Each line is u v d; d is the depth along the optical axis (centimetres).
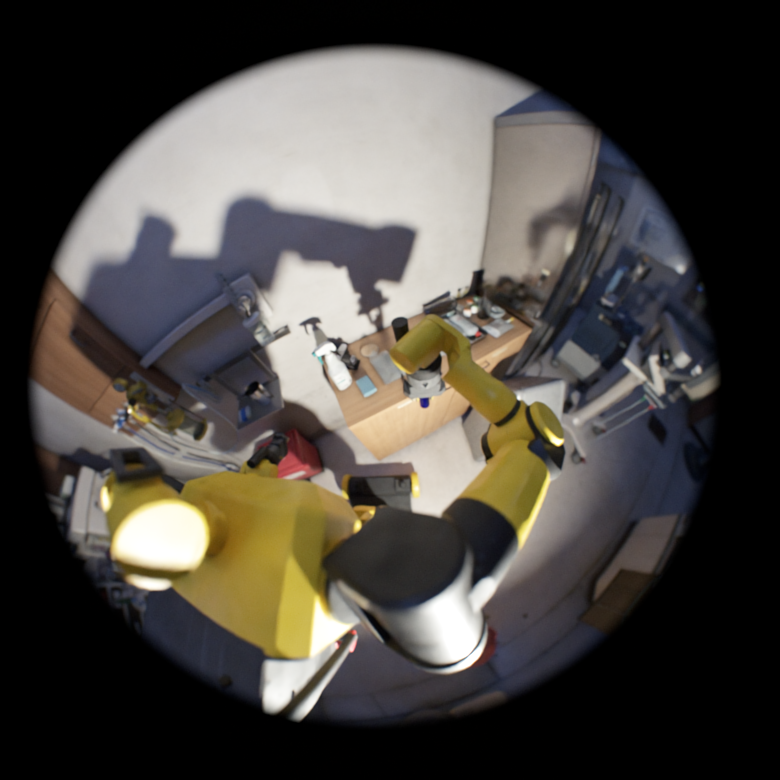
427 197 54.8
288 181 36.3
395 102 22.0
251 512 14.1
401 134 32.4
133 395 40.9
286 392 108.0
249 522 13.3
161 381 56.4
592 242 44.7
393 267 76.9
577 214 32.1
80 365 24.5
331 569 10.3
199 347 62.3
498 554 9.6
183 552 6.3
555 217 40.3
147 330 44.0
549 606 49.1
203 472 129.1
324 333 89.6
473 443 126.3
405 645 6.4
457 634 5.9
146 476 7.0
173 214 26.1
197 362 66.1
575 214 32.6
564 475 100.2
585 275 63.1
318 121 23.6
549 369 157.2
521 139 26.3
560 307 82.2
